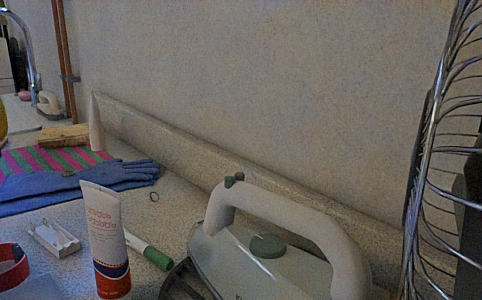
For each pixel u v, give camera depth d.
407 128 0.441
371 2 0.444
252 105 0.639
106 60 1.070
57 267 0.533
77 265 0.538
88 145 0.975
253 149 0.660
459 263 0.180
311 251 0.558
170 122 0.864
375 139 0.476
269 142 0.626
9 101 1.585
